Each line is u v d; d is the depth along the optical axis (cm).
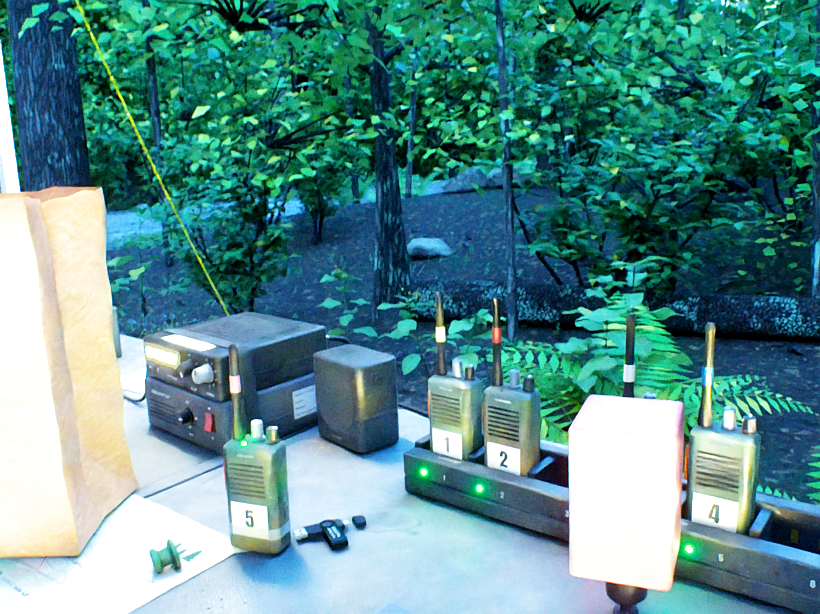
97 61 2198.7
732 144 349.8
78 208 75.2
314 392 104.5
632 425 53.7
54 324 69.6
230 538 72.4
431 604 63.0
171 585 66.5
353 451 95.8
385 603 63.4
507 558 69.8
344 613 62.1
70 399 72.4
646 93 372.3
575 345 270.2
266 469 69.3
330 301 407.3
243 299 428.1
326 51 999.5
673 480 52.0
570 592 64.0
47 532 70.6
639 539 53.9
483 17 382.1
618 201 374.8
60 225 73.1
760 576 60.5
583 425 54.3
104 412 79.4
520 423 75.8
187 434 99.4
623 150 344.6
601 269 409.0
